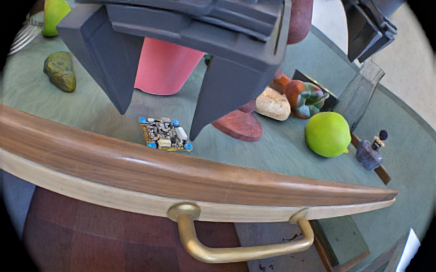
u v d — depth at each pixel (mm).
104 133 130
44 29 180
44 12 149
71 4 453
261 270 752
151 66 182
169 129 169
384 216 645
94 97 156
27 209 490
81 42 68
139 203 115
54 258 448
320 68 850
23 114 70
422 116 559
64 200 676
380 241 612
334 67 861
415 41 571
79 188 98
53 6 168
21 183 452
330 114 258
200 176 111
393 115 719
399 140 670
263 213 153
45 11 162
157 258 714
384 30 181
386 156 724
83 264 515
